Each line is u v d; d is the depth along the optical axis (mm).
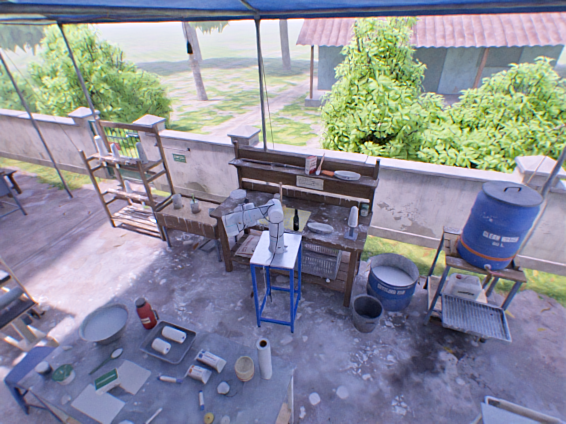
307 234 2710
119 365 1778
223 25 17957
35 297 3241
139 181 5376
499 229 2082
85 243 4022
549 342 2678
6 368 2575
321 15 2393
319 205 3125
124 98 7143
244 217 2320
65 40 3430
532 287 3216
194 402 1597
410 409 2244
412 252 3726
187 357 1812
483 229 2166
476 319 2344
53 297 3236
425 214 3580
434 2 2047
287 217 2939
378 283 2867
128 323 2026
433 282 3042
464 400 2289
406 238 3849
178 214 3596
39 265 3671
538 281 3288
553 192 2929
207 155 4384
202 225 3369
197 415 1544
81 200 5006
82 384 1689
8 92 9803
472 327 2242
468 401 2282
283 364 1764
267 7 2480
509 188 2129
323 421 2188
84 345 1894
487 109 4677
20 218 4575
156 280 3419
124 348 1871
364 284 3305
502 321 2319
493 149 4410
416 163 3441
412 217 3666
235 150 3200
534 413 1548
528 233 3238
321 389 2378
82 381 1703
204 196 4874
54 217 4580
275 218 2253
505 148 4283
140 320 1937
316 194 3136
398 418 2195
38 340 2570
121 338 1930
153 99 7758
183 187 4958
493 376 2436
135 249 3894
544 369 2476
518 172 3107
